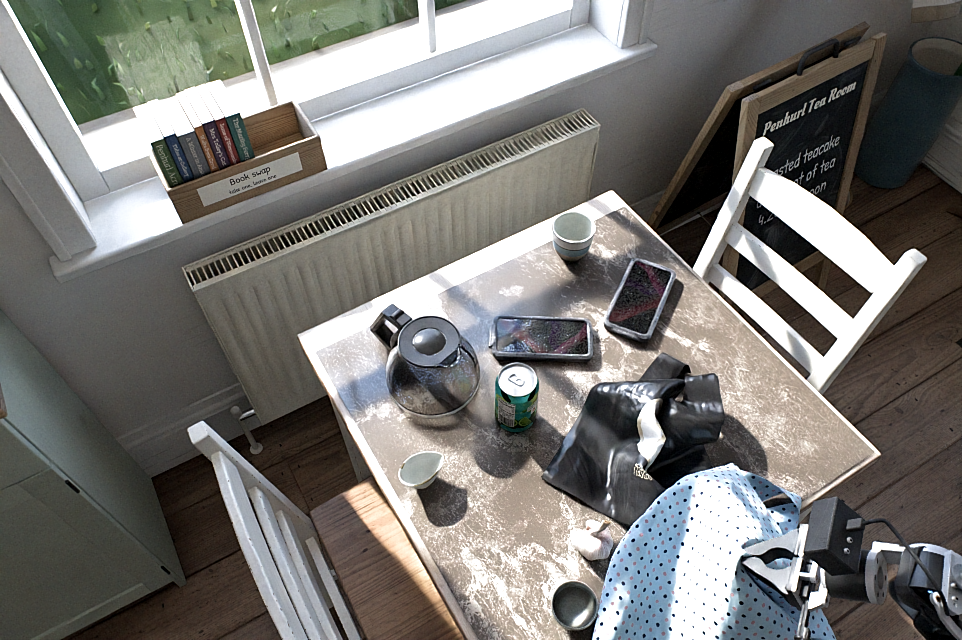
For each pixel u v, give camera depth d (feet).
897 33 7.690
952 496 6.230
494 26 5.497
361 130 5.084
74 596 5.068
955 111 8.094
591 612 3.264
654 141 6.816
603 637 3.139
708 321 4.286
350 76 5.151
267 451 6.542
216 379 6.021
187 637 5.625
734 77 6.746
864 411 6.721
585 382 4.049
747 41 6.460
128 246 4.475
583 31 5.761
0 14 3.713
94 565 4.923
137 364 5.439
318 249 4.995
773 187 4.526
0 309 4.394
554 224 4.420
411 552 4.486
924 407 6.739
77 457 4.526
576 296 4.404
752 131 5.438
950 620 2.378
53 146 4.331
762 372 4.076
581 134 5.560
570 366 4.112
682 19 5.821
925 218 8.139
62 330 4.864
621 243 4.652
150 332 5.279
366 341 4.225
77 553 4.723
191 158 4.313
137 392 5.651
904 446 6.510
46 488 4.082
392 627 4.230
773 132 5.624
